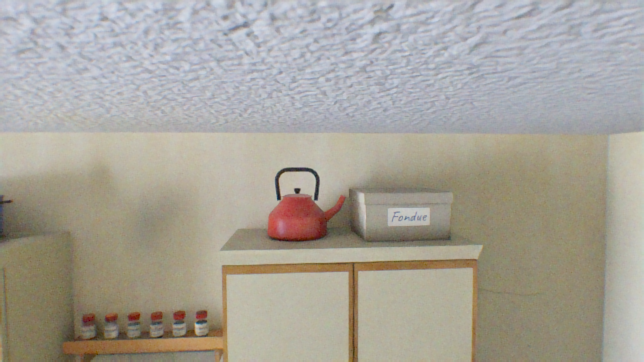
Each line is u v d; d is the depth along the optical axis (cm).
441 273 104.8
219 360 124.6
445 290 105.0
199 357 132.0
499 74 48.8
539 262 142.5
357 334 103.2
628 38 34.7
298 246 102.1
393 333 104.2
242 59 41.8
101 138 127.6
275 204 133.3
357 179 135.5
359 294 103.0
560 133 137.3
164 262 130.7
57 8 27.8
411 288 104.2
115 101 67.7
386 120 97.9
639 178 130.5
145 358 130.4
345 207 135.5
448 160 138.2
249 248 99.8
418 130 125.4
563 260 143.4
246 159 131.9
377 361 104.0
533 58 41.5
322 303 102.2
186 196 130.6
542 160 141.3
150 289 130.6
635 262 132.1
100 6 27.6
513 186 140.6
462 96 64.3
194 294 131.9
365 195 106.7
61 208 127.2
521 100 68.2
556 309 143.8
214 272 132.3
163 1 26.9
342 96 64.2
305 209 110.7
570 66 44.7
